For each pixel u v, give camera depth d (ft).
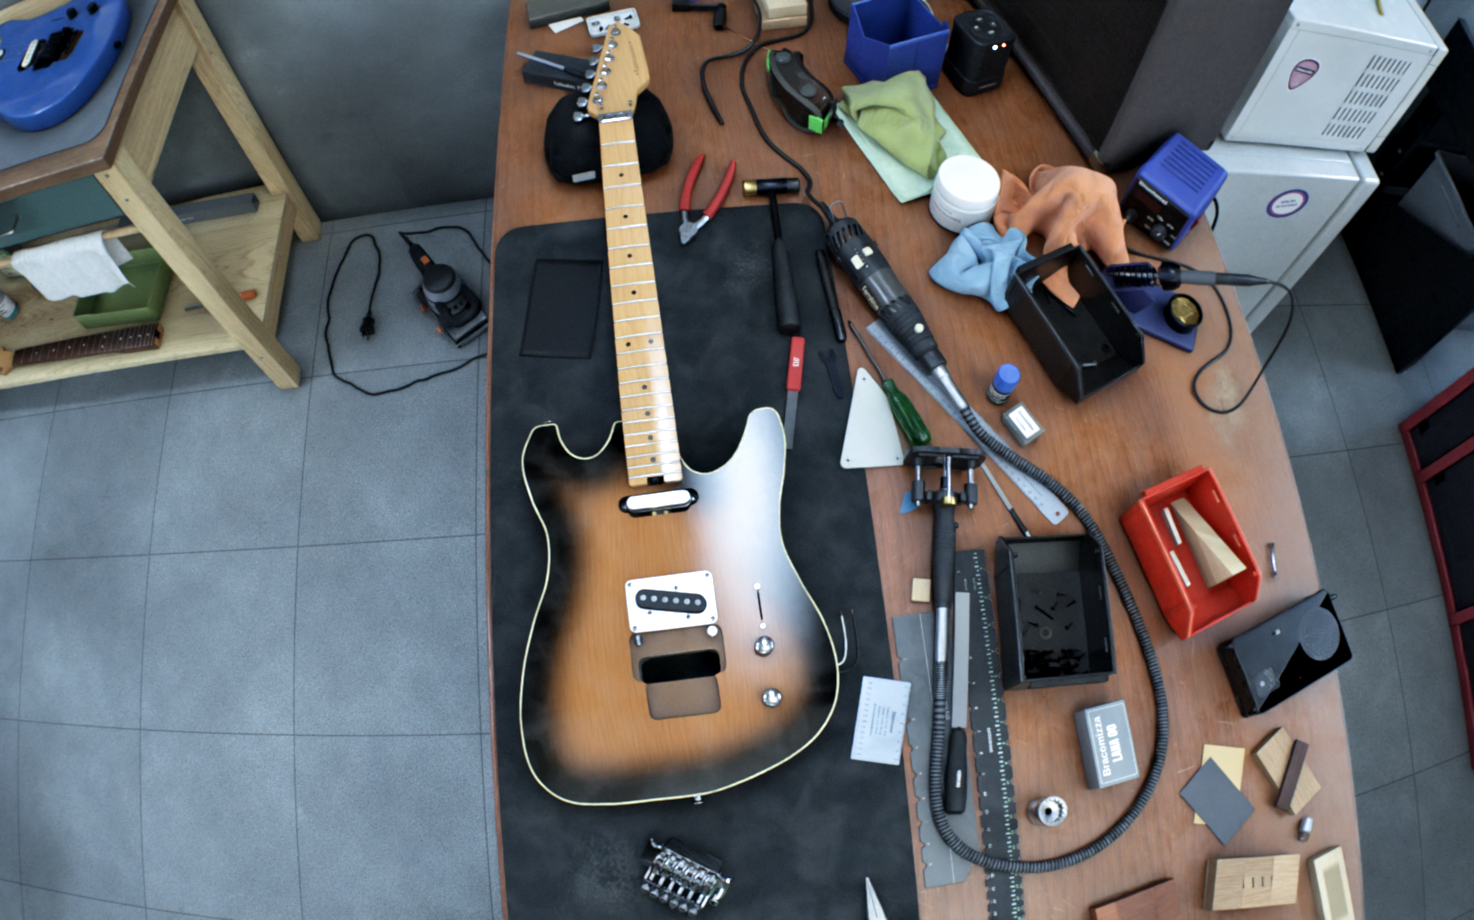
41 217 4.138
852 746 3.068
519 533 3.380
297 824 5.249
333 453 6.231
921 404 3.560
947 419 3.534
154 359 5.832
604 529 3.161
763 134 4.059
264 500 6.103
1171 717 3.066
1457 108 4.876
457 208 7.004
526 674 3.004
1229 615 3.202
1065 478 3.433
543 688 2.989
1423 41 3.425
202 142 5.862
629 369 3.313
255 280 6.039
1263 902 2.691
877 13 4.014
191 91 5.366
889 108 3.925
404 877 5.139
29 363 5.789
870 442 3.484
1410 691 5.353
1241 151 4.332
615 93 3.750
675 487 3.207
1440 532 5.680
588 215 3.924
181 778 5.335
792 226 3.870
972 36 3.856
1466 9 4.919
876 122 3.937
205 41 4.836
